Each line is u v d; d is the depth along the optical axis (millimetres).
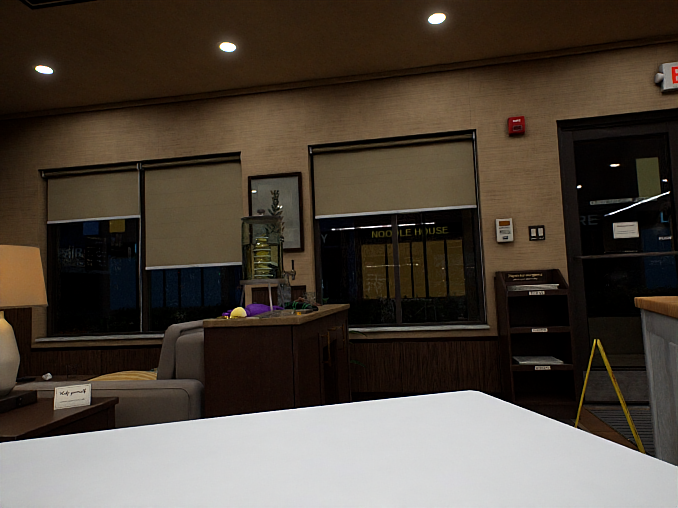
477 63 3747
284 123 4022
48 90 3994
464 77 3787
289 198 3960
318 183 4024
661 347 1085
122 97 4178
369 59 3662
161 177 4283
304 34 3269
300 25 3158
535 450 567
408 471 517
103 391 1932
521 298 3594
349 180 3980
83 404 1672
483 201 3701
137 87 3990
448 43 3477
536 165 3651
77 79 3813
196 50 3426
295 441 635
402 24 3199
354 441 624
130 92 4082
